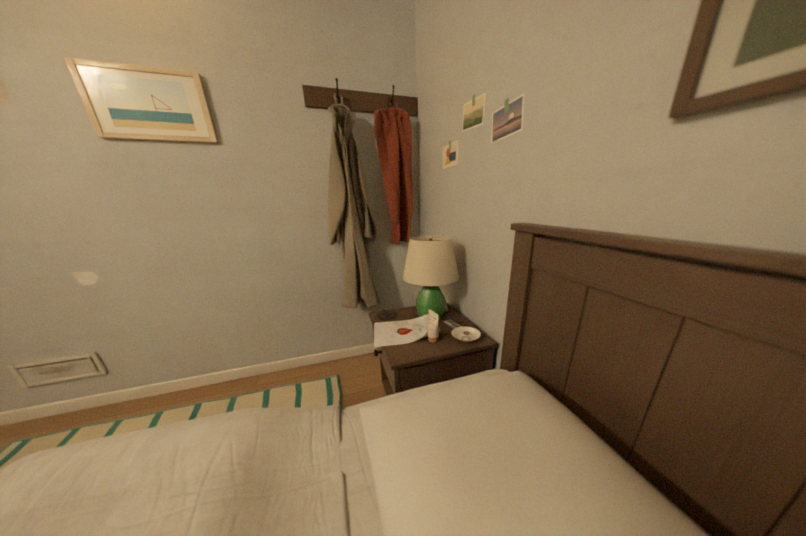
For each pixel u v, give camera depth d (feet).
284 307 5.071
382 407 1.845
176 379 4.864
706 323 1.256
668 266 1.365
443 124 3.832
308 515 1.438
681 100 1.313
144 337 4.468
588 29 1.756
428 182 4.651
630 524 1.052
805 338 0.994
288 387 4.931
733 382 1.216
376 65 4.258
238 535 1.276
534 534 1.022
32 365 4.050
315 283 5.112
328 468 1.691
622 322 1.653
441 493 1.181
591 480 1.218
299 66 3.947
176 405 4.563
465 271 3.837
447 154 3.835
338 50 4.035
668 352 1.444
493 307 3.287
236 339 4.977
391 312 4.028
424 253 3.330
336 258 5.084
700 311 1.270
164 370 4.745
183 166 3.895
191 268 4.358
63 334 4.094
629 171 1.647
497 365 3.389
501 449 1.381
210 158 3.966
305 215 4.653
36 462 1.576
